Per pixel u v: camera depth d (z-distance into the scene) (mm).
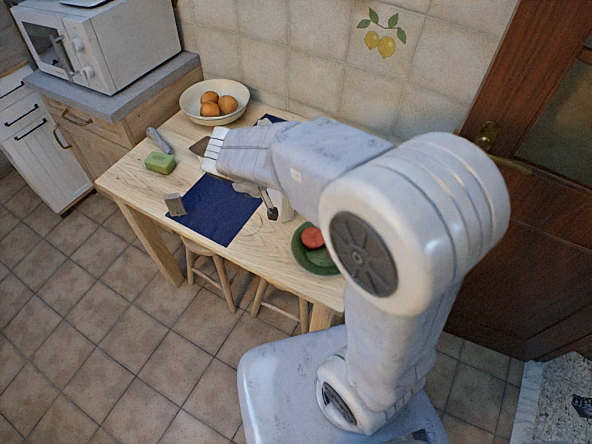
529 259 938
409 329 224
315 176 227
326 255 859
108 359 1342
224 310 1519
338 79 1021
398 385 305
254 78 1176
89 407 1216
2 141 1267
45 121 1386
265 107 1223
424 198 166
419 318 218
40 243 1656
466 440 1228
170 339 1420
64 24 830
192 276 1520
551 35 507
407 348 246
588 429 1234
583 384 1359
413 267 162
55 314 1435
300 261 844
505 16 673
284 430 484
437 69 850
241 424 1239
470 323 1353
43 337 1363
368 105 1041
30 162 1437
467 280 1142
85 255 1635
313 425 491
